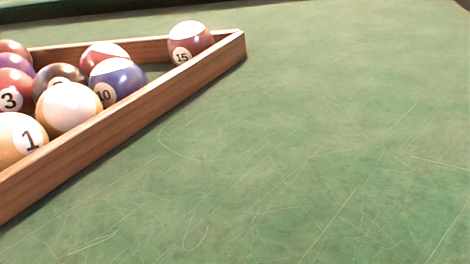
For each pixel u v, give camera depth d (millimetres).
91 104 360
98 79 388
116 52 440
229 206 289
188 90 440
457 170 295
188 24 472
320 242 253
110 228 284
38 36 705
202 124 391
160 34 639
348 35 545
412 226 255
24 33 732
